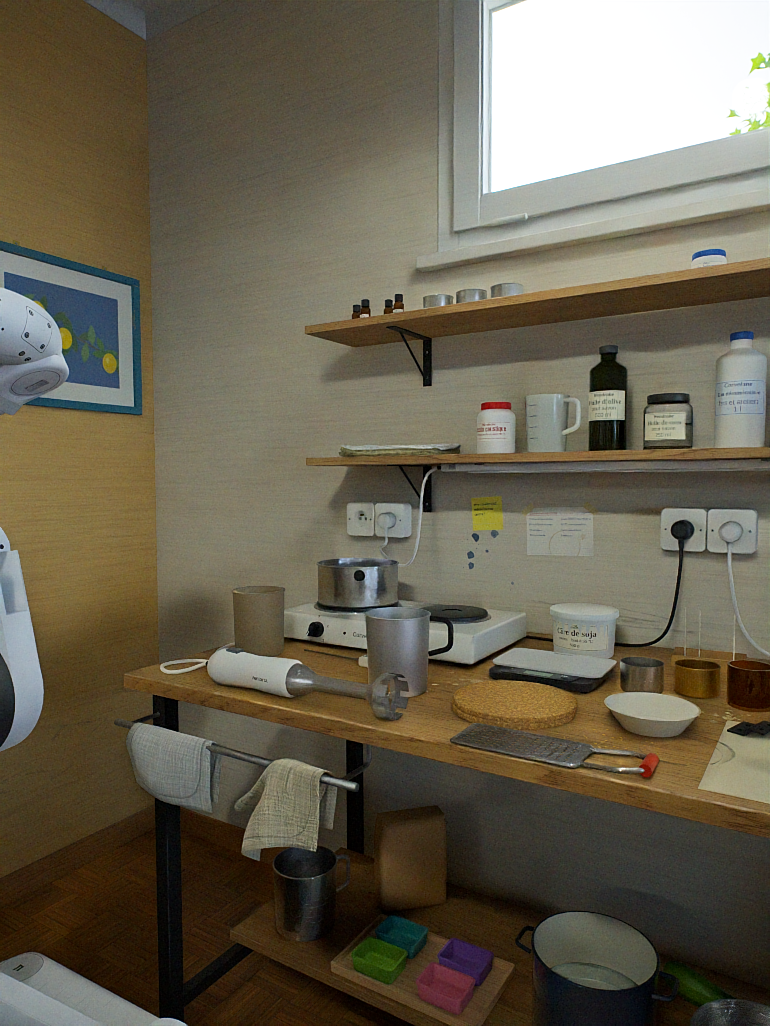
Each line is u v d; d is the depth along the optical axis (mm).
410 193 1708
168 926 1276
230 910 1820
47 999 859
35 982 1024
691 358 1394
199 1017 1458
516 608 1613
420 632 1109
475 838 1697
